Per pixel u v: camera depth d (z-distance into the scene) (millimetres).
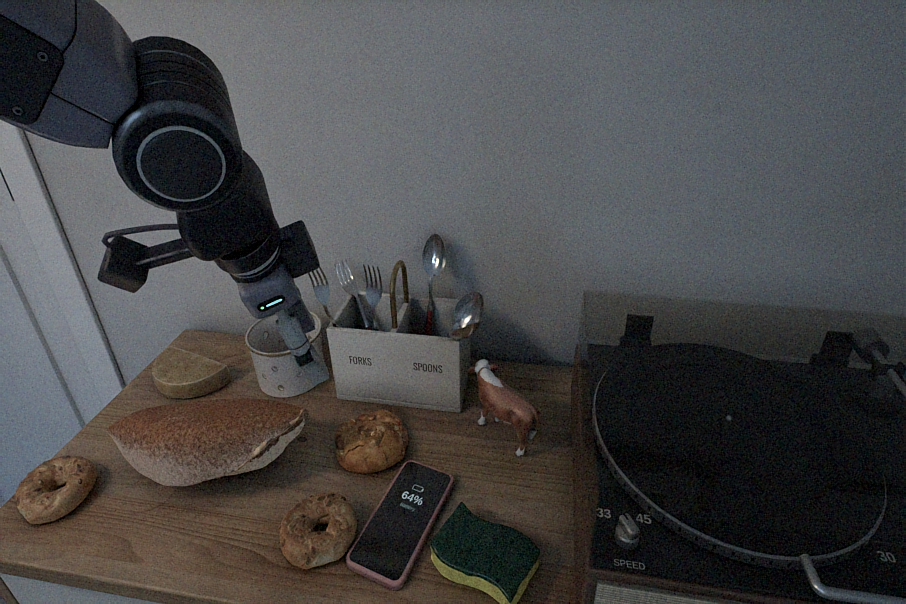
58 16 203
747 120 649
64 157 850
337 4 670
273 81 731
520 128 702
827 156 652
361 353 743
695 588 443
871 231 685
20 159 852
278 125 760
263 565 574
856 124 630
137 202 866
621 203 725
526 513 622
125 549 592
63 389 1115
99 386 1081
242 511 631
